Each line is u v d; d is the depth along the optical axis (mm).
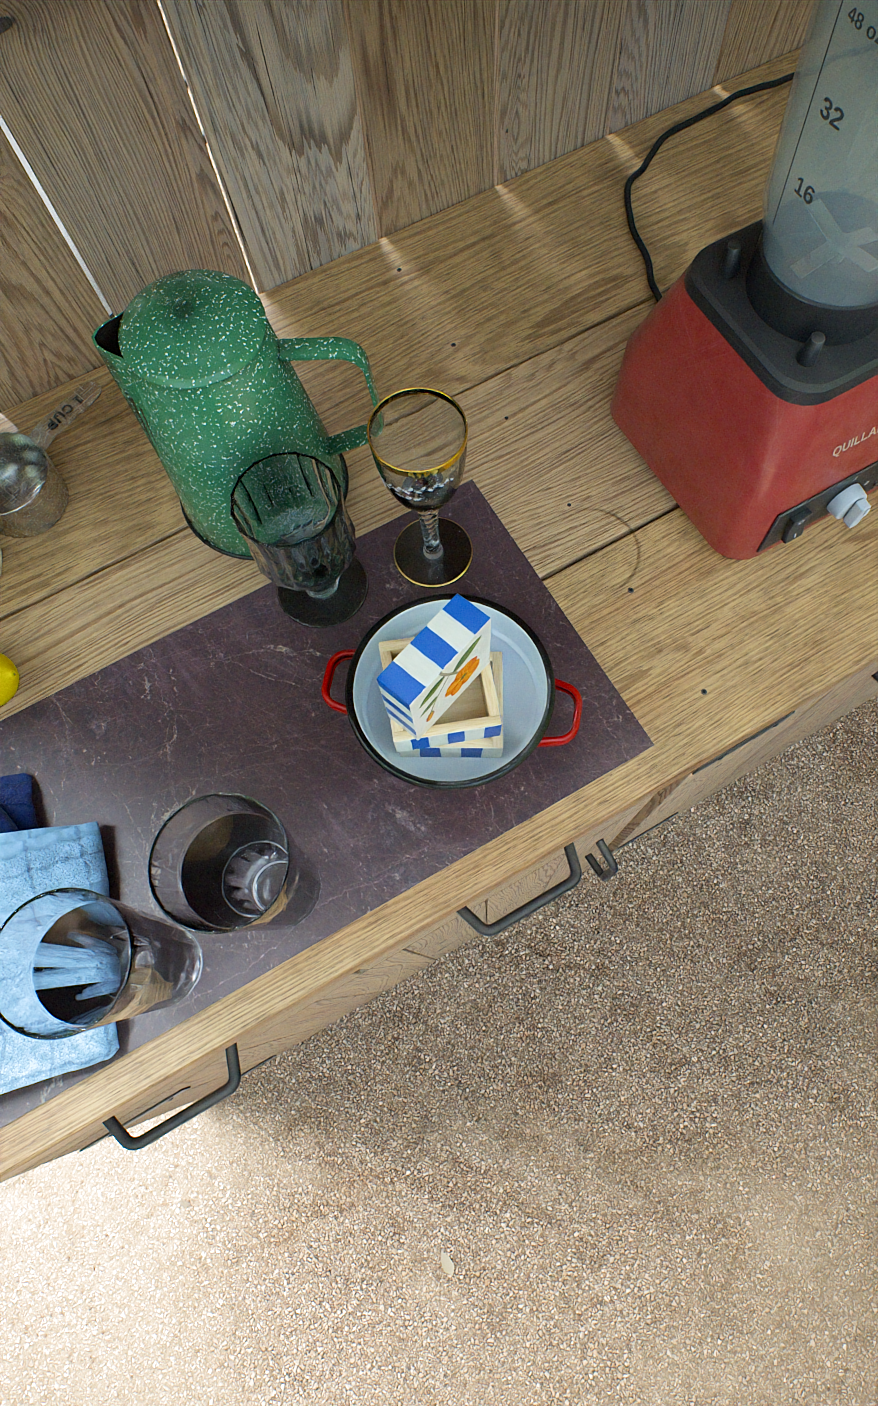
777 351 568
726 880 1534
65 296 728
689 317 607
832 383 560
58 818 663
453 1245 1360
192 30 606
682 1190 1379
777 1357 1305
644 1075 1434
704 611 711
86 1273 1357
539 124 833
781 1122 1408
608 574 724
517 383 787
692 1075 1433
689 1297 1332
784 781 1588
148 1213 1382
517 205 856
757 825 1564
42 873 614
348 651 651
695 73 880
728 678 692
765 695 687
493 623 665
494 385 787
